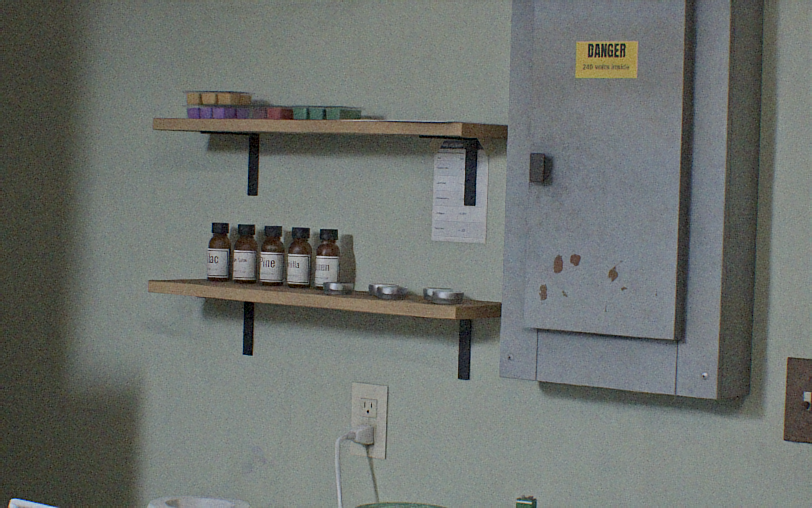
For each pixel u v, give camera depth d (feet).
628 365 9.345
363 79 10.680
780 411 9.213
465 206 10.282
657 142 9.147
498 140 10.159
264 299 10.456
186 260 11.473
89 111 11.948
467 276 10.284
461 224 10.298
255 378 11.164
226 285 10.756
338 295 10.250
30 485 12.310
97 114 11.906
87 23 11.955
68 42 12.057
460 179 10.300
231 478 11.283
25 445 12.331
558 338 9.579
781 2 9.184
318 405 10.891
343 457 10.790
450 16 10.331
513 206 9.728
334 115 10.345
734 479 9.361
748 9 9.123
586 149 9.379
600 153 9.333
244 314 11.186
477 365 10.252
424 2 10.431
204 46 11.374
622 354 9.364
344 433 10.784
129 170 11.745
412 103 10.485
